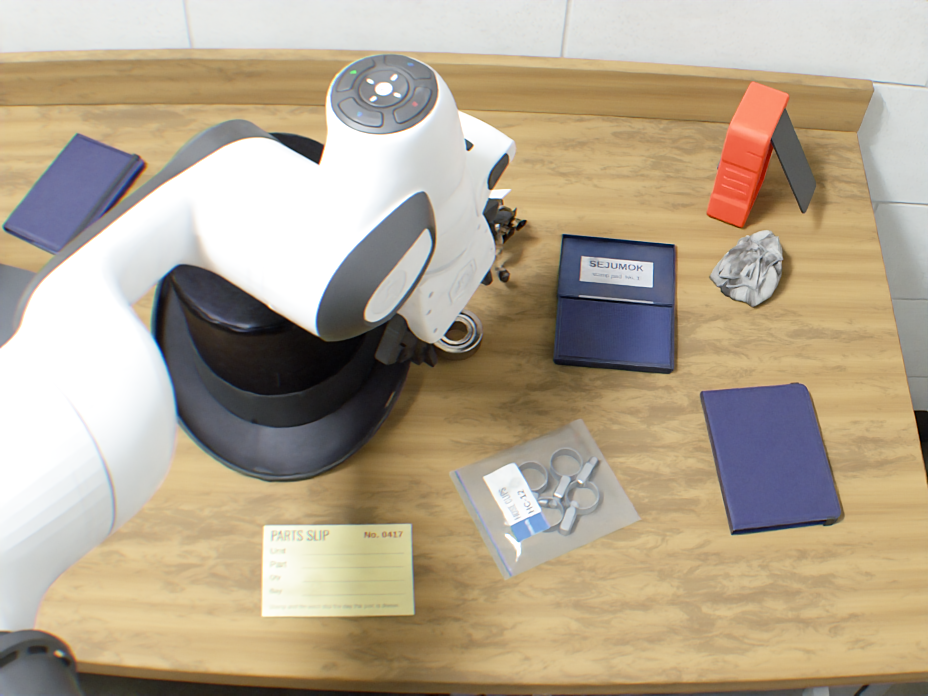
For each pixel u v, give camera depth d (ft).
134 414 1.661
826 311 3.868
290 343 2.853
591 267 3.755
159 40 3.624
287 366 2.941
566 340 3.538
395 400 3.224
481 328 3.475
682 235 3.916
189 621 2.808
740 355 3.696
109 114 3.674
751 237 3.814
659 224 3.922
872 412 3.683
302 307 2.259
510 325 3.571
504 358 3.501
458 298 3.061
